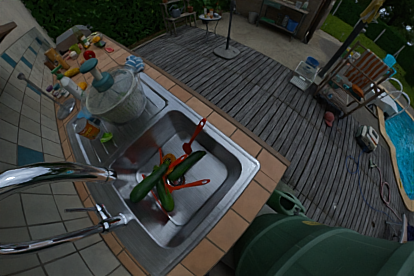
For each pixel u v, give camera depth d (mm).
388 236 738
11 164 124
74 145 370
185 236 292
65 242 108
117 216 269
